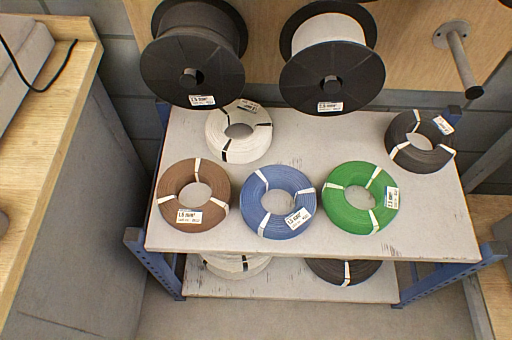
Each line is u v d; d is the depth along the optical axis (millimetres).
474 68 918
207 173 918
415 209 939
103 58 963
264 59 915
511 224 1294
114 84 1048
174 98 819
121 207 1176
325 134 1056
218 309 1418
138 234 842
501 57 885
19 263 625
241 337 1368
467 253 882
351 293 1365
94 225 982
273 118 1082
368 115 1096
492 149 1191
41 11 844
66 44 882
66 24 847
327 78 737
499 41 845
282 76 745
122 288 1209
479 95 732
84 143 909
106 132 1039
